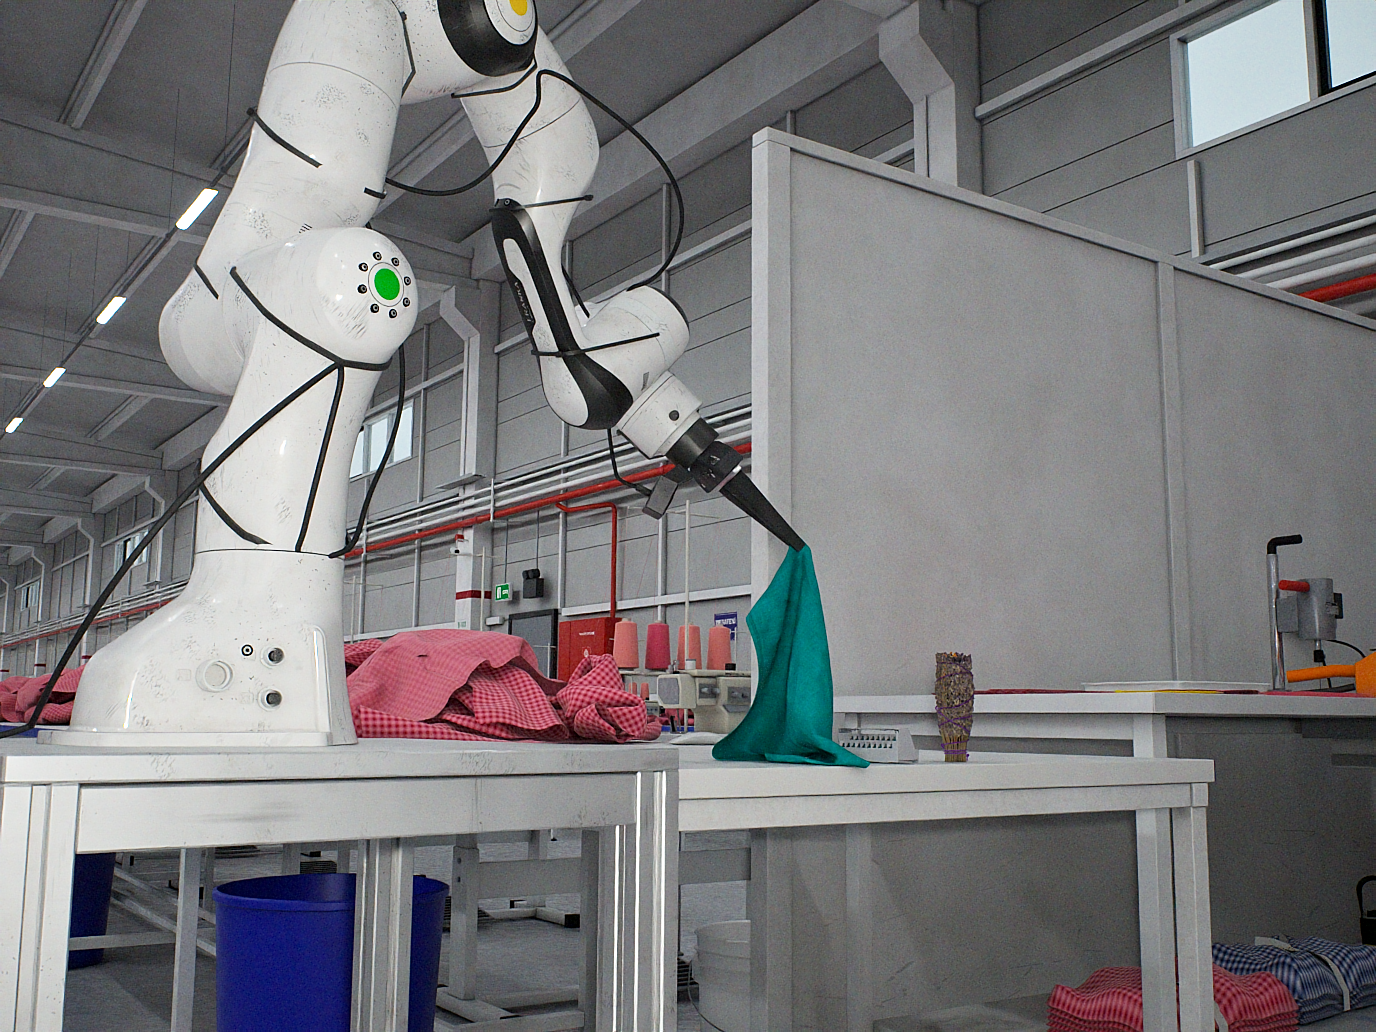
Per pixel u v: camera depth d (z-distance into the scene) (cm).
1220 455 349.2
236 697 94.1
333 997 206.8
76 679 447.4
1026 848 292.4
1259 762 343.3
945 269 299.3
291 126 104.6
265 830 79.1
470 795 88.4
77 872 424.1
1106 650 314.8
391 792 84.7
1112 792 159.4
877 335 285.3
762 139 274.3
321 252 96.2
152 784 75.7
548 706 244.2
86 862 426.4
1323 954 265.9
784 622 153.9
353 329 97.0
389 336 99.2
